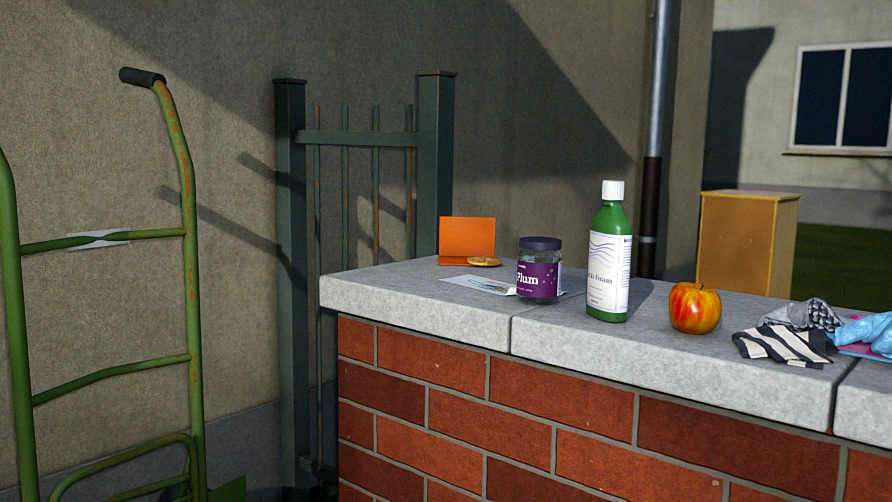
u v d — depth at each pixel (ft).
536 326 3.301
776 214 9.128
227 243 6.070
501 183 9.119
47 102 4.834
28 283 4.876
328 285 4.220
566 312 3.477
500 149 9.014
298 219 6.346
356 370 4.293
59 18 4.830
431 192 5.180
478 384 3.692
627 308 3.297
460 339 3.608
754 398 2.699
